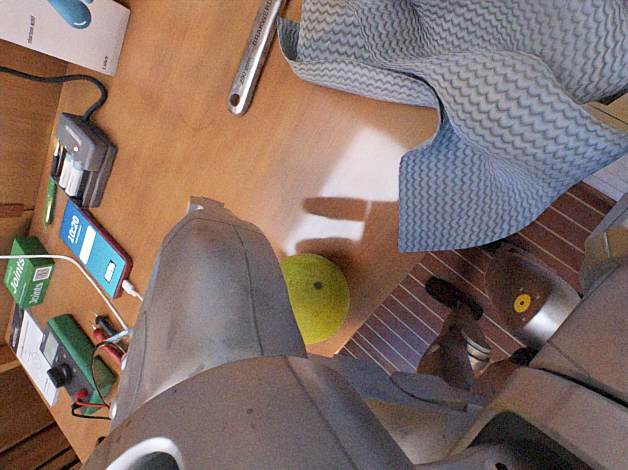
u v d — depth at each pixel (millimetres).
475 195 202
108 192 389
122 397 74
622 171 596
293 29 237
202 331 63
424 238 223
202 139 308
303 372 53
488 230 194
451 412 100
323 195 256
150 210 357
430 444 92
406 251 230
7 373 1228
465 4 183
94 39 320
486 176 196
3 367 588
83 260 418
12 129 395
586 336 56
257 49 256
